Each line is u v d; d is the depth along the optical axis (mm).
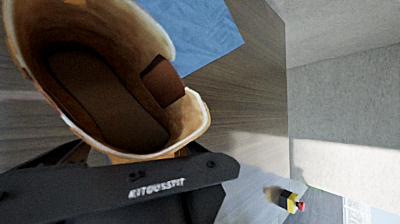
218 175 68
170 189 56
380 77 1055
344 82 1207
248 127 436
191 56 296
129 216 55
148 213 58
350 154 1183
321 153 1334
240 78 414
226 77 372
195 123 92
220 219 342
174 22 271
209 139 325
